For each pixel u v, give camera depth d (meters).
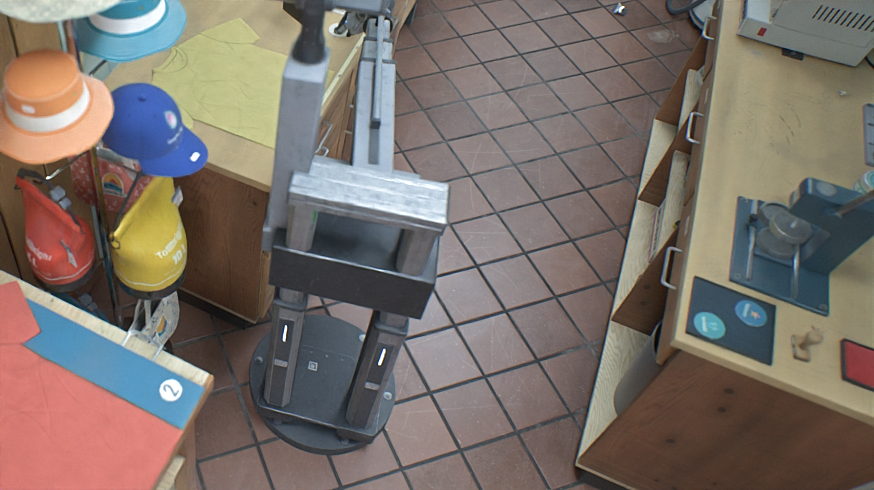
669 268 2.403
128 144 1.665
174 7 1.759
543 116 3.490
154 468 1.576
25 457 1.597
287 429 2.517
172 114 1.668
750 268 1.903
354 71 2.591
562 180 3.242
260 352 2.697
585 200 3.170
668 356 1.895
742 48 2.488
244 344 2.770
